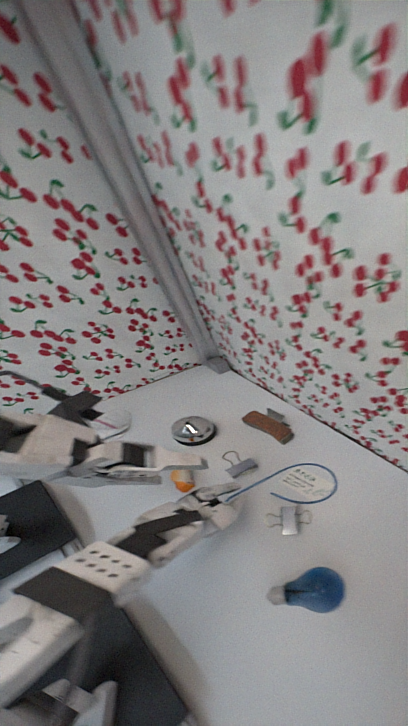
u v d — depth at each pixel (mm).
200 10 158
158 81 205
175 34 174
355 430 443
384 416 355
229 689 248
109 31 204
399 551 339
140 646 249
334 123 156
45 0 198
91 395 223
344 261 219
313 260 237
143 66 205
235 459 430
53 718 101
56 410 202
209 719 235
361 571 322
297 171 189
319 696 247
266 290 314
